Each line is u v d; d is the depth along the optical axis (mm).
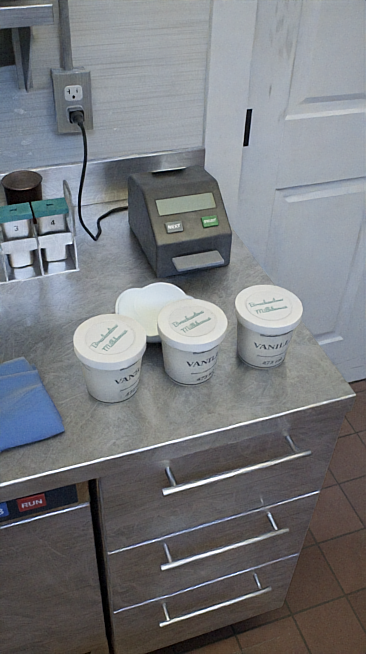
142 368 976
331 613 1584
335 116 1467
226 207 1481
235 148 1383
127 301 1057
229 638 1530
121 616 1195
